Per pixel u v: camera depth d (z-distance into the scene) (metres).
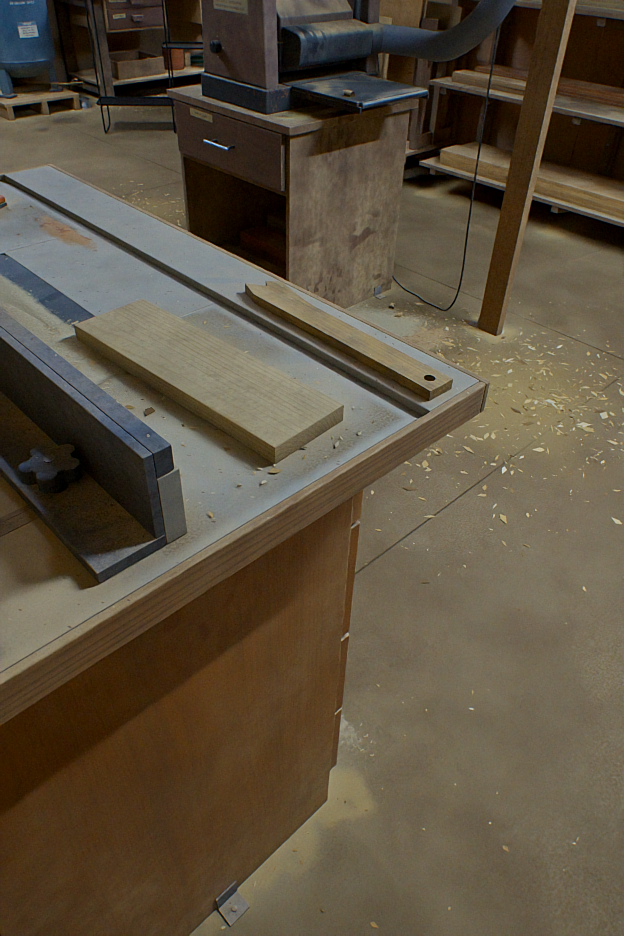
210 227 2.841
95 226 0.995
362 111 2.285
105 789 0.704
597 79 3.416
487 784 1.278
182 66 5.683
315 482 0.569
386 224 2.676
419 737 1.346
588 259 3.201
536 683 1.447
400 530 1.788
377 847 1.187
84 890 0.775
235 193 2.847
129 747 0.698
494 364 2.446
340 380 0.690
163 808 0.814
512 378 2.377
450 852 1.184
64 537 0.496
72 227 0.984
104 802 0.715
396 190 2.621
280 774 1.024
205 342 0.704
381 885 1.142
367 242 2.648
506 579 1.668
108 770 0.691
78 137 4.548
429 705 1.400
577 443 2.099
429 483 1.935
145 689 0.668
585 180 3.361
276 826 1.121
